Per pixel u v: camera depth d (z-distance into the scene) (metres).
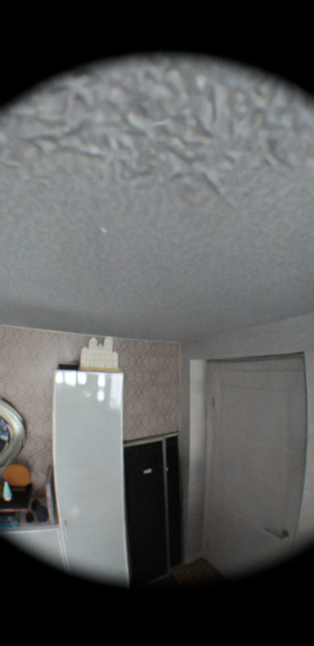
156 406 1.362
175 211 0.219
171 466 1.254
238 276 0.394
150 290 0.484
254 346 0.921
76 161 0.141
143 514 0.980
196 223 0.240
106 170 0.156
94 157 0.139
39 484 0.804
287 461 0.758
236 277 0.399
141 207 0.212
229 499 1.002
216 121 0.107
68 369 0.886
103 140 0.123
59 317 0.766
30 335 1.028
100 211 0.214
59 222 0.225
